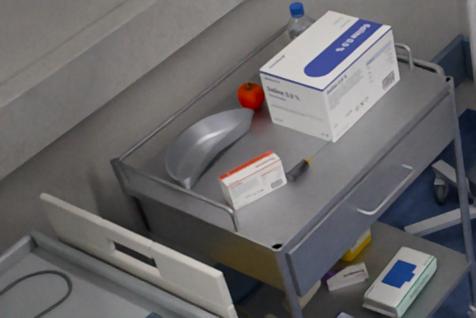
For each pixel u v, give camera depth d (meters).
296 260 2.042
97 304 1.821
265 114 2.331
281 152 2.221
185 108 2.285
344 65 2.188
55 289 1.862
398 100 2.312
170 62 2.340
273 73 2.197
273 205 2.095
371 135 2.229
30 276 1.894
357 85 2.234
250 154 2.228
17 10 1.980
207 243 2.185
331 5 2.760
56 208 1.854
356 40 2.255
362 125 2.259
